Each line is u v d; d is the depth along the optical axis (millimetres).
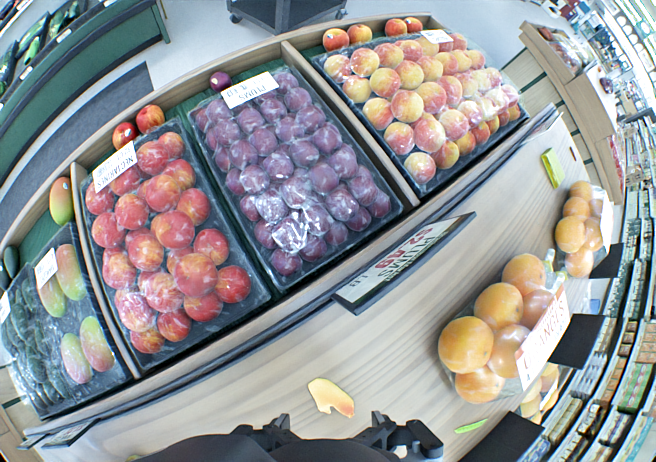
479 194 344
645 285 1344
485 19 2152
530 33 985
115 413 182
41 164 918
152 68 1217
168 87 423
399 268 207
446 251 315
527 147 399
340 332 271
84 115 1057
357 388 261
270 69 536
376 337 277
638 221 1878
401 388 270
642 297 1208
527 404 426
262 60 527
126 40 985
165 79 1224
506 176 366
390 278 197
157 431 194
